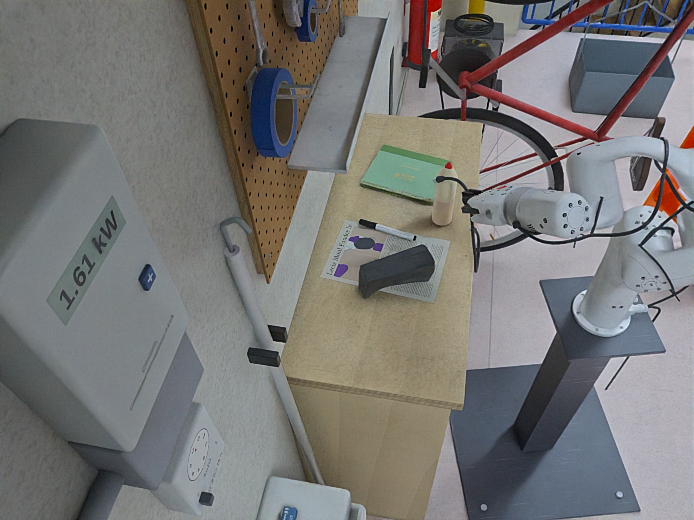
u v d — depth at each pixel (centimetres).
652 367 200.3
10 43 34.7
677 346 205.1
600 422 187.2
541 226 93.0
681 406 190.7
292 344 113.6
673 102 295.0
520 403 192.5
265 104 67.8
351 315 117.4
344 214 135.6
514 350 206.8
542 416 160.7
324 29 104.4
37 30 36.8
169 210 58.2
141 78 49.9
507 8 328.9
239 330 85.0
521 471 178.2
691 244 96.2
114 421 40.5
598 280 118.8
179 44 55.9
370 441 126.6
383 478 144.2
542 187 259.1
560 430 170.1
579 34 339.9
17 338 30.8
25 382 36.0
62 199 32.0
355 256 127.3
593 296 122.0
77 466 47.4
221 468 84.5
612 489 173.6
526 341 209.0
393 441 124.1
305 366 110.4
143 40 49.4
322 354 111.9
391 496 154.5
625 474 176.3
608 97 281.9
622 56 296.5
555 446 182.8
